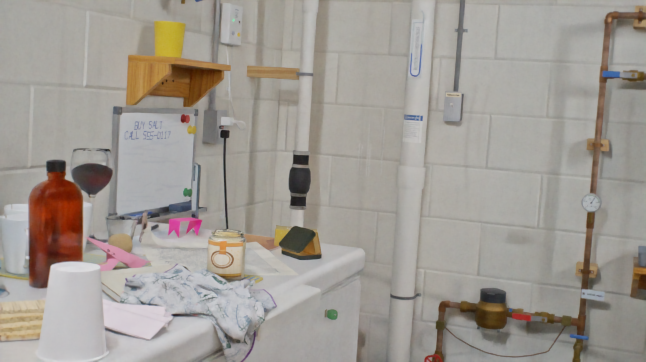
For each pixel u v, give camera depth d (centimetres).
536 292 305.4
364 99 323.2
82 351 104.1
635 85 290.4
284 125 334.9
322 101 329.0
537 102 301.7
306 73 298.7
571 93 297.6
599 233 296.9
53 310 103.9
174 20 255.6
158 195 253.3
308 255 181.8
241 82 302.7
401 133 319.1
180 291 132.0
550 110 300.3
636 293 287.8
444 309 307.5
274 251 190.1
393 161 321.0
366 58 322.1
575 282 300.6
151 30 244.2
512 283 308.0
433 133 315.0
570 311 301.7
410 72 305.4
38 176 202.9
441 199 315.2
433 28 307.3
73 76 212.3
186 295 132.2
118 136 230.3
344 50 324.9
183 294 131.9
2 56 187.9
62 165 140.6
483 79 307.7
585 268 289.9
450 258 315.3
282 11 331.4
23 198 198.6
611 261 296.1
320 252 184.4
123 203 236.1
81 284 104.1
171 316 124.5
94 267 109.1
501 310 297.4
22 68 194.4
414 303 320.9
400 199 311.3
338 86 326.5
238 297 133.6
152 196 250.2
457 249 314.2
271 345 152.6
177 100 261.5
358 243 327.2
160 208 254.4
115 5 226.5
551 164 301.2
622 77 282.3
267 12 318.3
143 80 232.7
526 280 306.4
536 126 302.2
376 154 322.9
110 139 229.6
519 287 307.2
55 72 205.6
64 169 141.1
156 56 230.8
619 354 296.9
